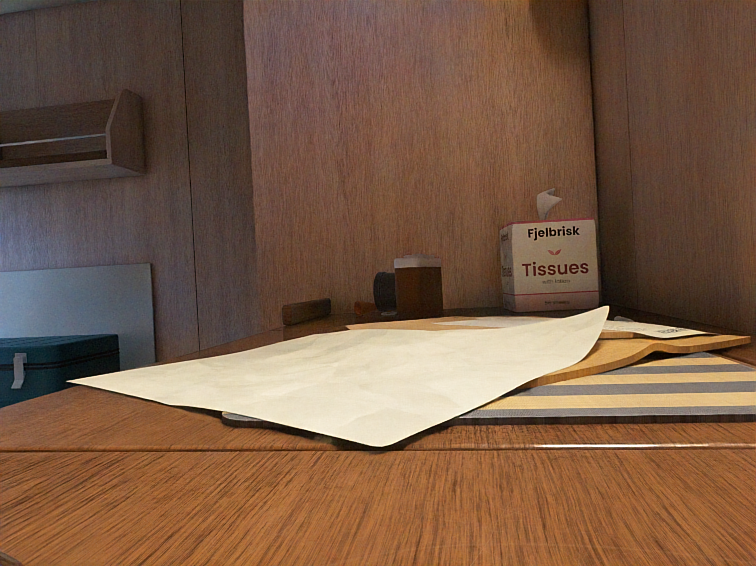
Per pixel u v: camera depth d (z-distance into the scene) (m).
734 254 0.463
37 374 1.689
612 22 0.781
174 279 2.101
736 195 0.454
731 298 0.472
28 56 2.182
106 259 2.143
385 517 0.135
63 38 2.158
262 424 0.225
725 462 0.160
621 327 0.415
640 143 0.687
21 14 2.184
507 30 0.928
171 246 2.101
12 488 0.169
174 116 2.091
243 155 2.051
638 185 0.704
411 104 0.955
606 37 0.815
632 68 0.703
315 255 0.985
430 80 0.949
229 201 2.062
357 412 0.227
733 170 0.457
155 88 2.101
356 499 0.147
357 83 0.969
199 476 0.171
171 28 2.088
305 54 0.983
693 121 0.529
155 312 2.115
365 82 0.967
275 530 0.131
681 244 0.574
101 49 2.133
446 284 0.950
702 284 0.528
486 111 0.936
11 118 2.187
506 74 0.930
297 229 0.990
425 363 0.316
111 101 2.119
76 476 0.177
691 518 0.126
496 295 0.938
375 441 0.189
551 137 0.920
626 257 0.772
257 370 0.363
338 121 0.975
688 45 0.532
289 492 0.154
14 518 0.146
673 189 0.588
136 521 0.140
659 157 0.625
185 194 2.089
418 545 0.120
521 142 0.928
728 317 0.479
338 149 0.976
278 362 0.391
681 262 0.577
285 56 0.988
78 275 2.150
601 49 0.847
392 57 0.959
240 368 0.380
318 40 0.979
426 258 0.772
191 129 2.081
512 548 0.117
